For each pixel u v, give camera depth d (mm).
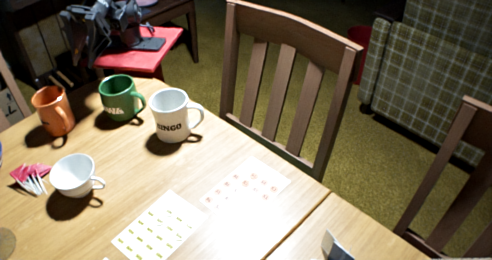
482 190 636
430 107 1526
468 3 1206
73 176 712
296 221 623
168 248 604
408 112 1639
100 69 1887
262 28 906
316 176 959
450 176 1587
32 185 712
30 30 2076
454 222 701
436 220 1431
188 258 589
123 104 798
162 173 722
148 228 634
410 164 1661
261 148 750
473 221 1404
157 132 777
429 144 1743
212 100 2102
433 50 1372
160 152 763
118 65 962
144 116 849
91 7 721
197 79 2261
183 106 721
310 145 1799
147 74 1045
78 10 696
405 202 1513
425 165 1648
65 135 826
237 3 905
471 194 656
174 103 785
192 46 2303
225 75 1053
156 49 987
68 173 707
